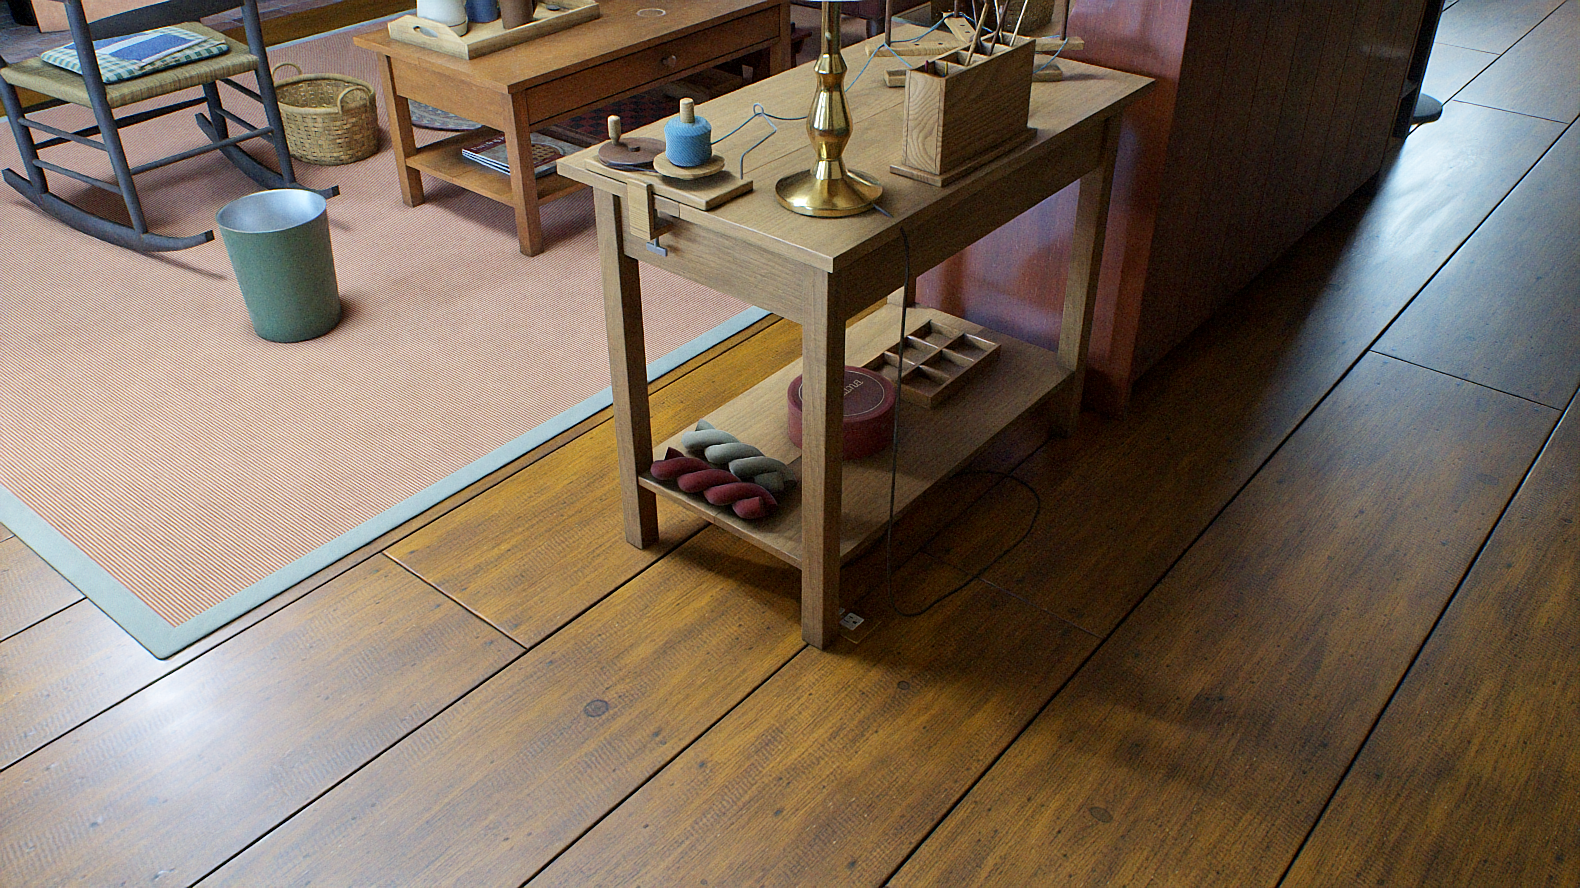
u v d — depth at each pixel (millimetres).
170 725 1942
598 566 2252
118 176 3137
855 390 2279
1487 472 2483
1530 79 4410
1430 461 2514
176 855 1744
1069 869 1723
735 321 2975
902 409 2375
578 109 3205
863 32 4854
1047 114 2064
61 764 1879
